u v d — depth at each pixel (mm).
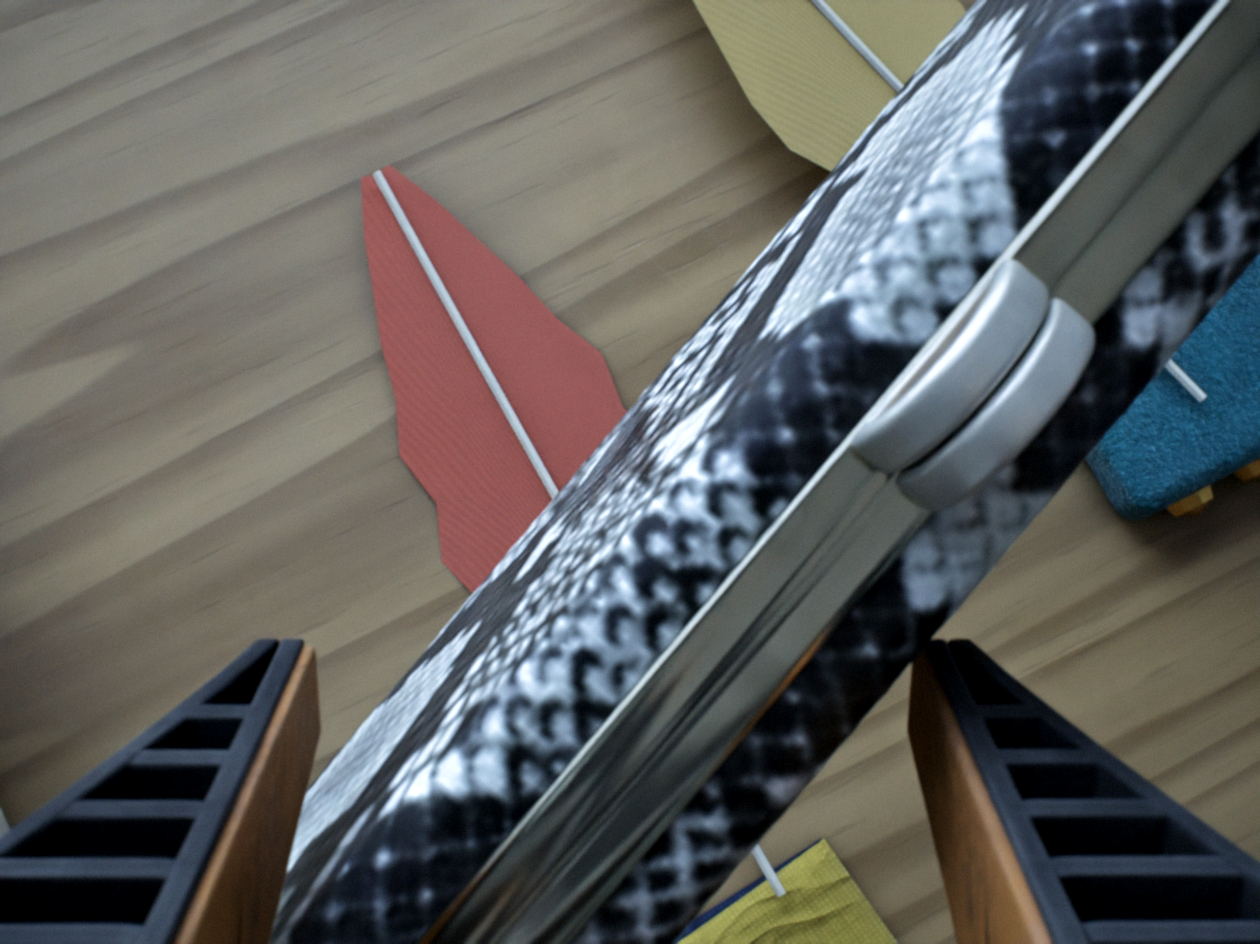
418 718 164
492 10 442
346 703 402
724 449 136
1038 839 124
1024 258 134
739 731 135
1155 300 136
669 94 441
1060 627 419
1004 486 136
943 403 126
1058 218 134
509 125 436
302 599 406
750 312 174
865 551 134
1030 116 135
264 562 407
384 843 137
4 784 392
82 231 421
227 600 405
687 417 156
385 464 415
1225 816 413
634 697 134
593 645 135
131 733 397
